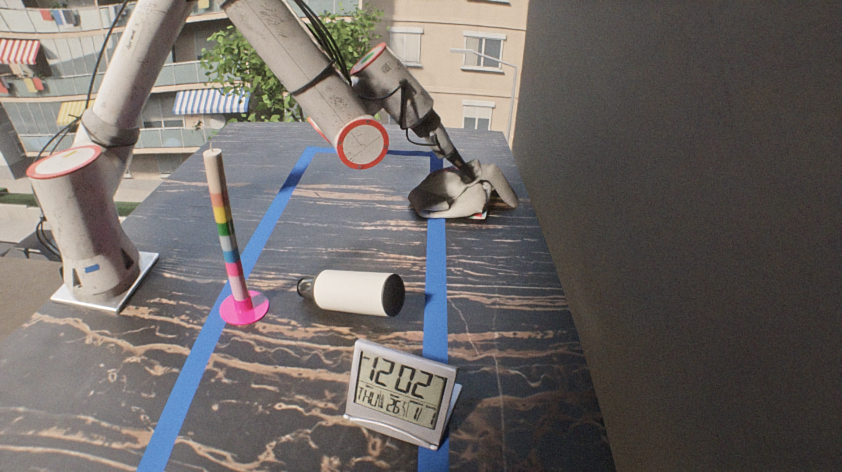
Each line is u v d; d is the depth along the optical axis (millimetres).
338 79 601
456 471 412
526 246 776
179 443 404
